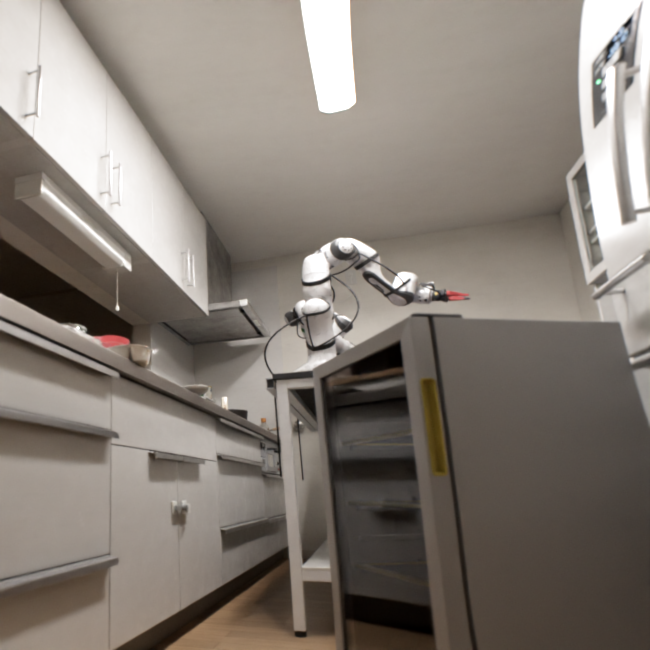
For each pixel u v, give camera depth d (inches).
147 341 135.28
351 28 83.37
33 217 83.50
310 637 66.30
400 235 152.53
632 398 43.08
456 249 147.18
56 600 41.31
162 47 86.87
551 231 139.59
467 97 98.33
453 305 144.39
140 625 54.33
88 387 49.31
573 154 116.32
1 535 36.21
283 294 162.04
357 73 92.39
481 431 41.21
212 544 79.31
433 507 39.45
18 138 64.86
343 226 147.17
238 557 92.09
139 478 57.75
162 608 59.89
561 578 39.05
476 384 42.11
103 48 86.98
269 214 140.40
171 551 64.11
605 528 40.27
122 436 54.91
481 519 39.55
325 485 57.59
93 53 83.67
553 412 42.17
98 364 49.59
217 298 144.72
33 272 176.03
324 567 67.30
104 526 49.50
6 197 77.85
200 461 75.15
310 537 144.51
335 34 81.13
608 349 43.98
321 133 108.51
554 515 40.15
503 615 38.01
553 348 43.54
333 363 56.07
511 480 40.49
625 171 44.17
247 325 143.87
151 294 116.00
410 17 82.03
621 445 42.01
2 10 61.45
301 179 124.77
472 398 41.80
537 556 39.27
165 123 105.42
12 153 67.74
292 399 83.00
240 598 91.33
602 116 50.79
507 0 81.64
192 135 109.06
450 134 108.48
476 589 38.28
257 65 90.72
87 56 81.51
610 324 44.56
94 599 46.55
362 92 96.92
